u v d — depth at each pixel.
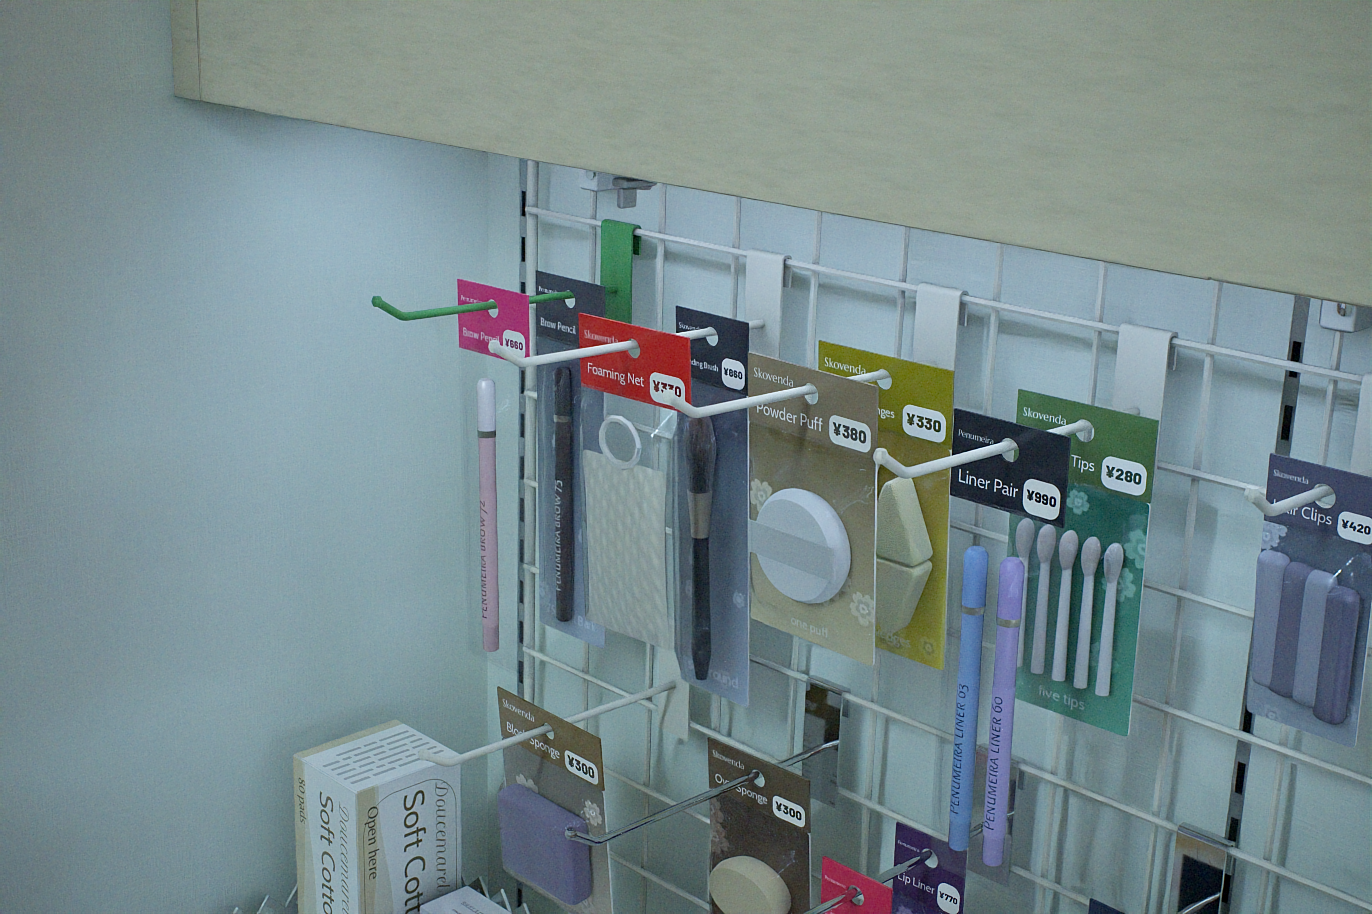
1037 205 0.536
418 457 1.019
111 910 0.942
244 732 0.977
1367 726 0.701
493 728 1.102
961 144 0.551
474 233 1.012
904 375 0.759
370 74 0.751
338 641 1.008
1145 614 0.762
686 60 0.624
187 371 0.902
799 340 0.869
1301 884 0.734
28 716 0.882
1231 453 0.720
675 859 1.005
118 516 0.893
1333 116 0.468
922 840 0.784
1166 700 0.745
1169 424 0.737
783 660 0.917
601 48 0.652
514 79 0.689
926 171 0.562
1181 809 0.767
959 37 0.544
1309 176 0.476
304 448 0.963
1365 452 0.659
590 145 0.666
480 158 1.003
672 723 0.955
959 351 0.804
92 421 0.871
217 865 0.984
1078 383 0.764
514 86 0.689
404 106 0.739
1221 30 0.485
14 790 0.886
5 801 0.884
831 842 0.917
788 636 0.911
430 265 0.995
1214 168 0.494
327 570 0.992
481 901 0.952
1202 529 0.735
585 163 0.670
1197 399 0.726
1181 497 0.739
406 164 0.968
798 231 0.857
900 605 0.776
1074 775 0.803
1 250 0.820
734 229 0.866
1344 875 0.719
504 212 1.005
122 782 0.929
